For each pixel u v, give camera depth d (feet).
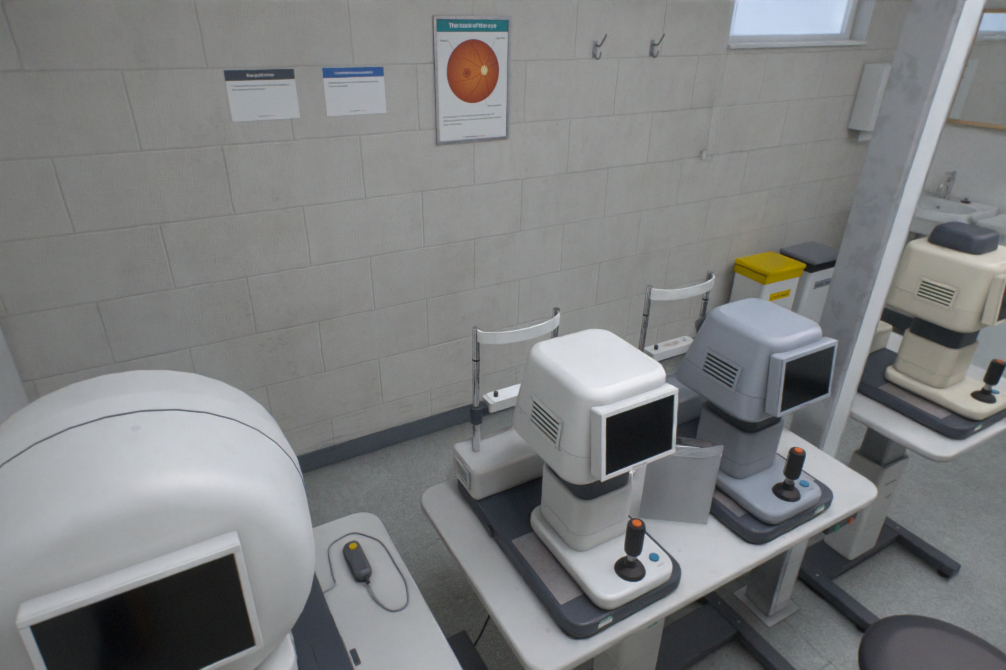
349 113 7.120
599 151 9.076
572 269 9.734
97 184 6.220
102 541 2.321
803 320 4.386
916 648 4.655
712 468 4.416
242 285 7.315
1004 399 5.794
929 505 8.423
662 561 4.025
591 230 9.605
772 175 11.167
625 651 5.466
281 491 2.755
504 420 9.945
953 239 5.571
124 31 5.846
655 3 8.540
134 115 6.141
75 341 6.691
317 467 8.830
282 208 7.185
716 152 10.251
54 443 2.498
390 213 7.862
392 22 6.965
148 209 6.525
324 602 3.733
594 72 8.501
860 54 11.014
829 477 5.158
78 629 2.300
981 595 7.153
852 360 5.389
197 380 3.025
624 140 9.220
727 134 10.209
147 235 6.618
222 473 2.554
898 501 8.477
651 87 9.074
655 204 10.048
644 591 3.899
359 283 8.039
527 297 9.514
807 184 11.760
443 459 9.068
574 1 7.940
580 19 8.082
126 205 6.414
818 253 11.649
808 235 12.429
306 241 7.477
